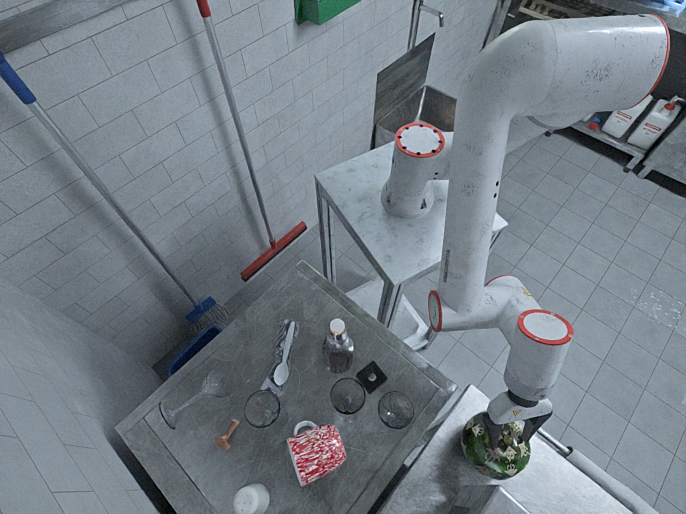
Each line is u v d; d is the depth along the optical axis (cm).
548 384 61.6
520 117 63.0
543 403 68.5
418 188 95.2
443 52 228.1
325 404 79.3
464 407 94.0
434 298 69.1
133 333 164.0
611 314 202.6
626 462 167.0
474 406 94.1
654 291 209.4
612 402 179.8
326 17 128.7
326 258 147.3
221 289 196.2
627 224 232.7
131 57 98.9
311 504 70.4
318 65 153.2
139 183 122.6
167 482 72.4
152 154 120.0
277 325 88.4
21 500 45.5
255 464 73.8
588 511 82.9
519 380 63.1
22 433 56.2
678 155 224.6
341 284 212.8
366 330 87.6
